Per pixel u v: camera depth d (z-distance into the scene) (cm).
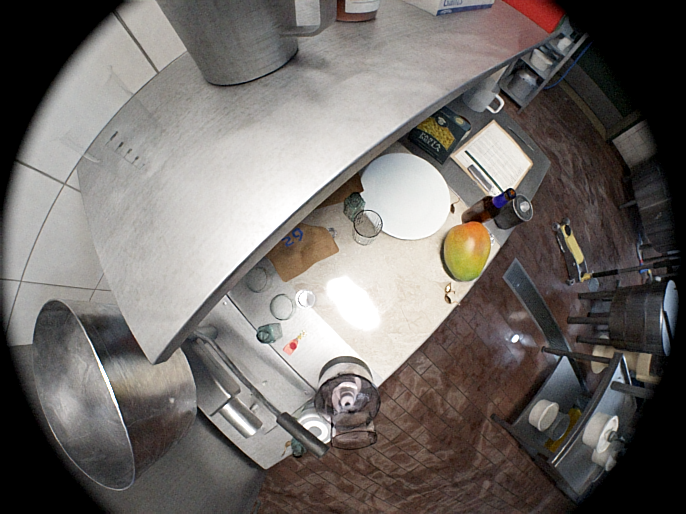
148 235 16.5
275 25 13.0
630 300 83.3
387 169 68.8
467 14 21.5
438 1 18.0
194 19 9.1
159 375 21.8
